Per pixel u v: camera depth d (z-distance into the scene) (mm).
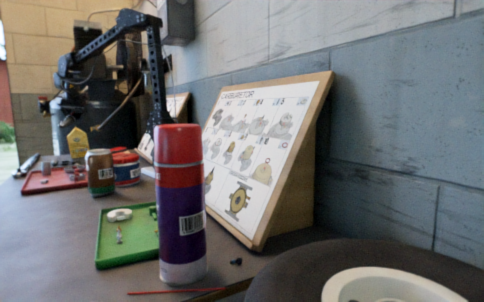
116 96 1818
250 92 713
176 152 358
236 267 426
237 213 544
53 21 2062
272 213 469
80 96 1256
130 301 354
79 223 593
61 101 1211
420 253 300
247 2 760
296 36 599
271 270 271
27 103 2048
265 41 700
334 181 536
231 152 664
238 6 804
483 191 333
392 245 317
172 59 1430
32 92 2054
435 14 363
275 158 519
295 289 247
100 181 754
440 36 360
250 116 662
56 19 2069
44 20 2037
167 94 1569
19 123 2040
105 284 388
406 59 399
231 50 862
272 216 469
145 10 1908
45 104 1802
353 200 500
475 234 343
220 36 922
